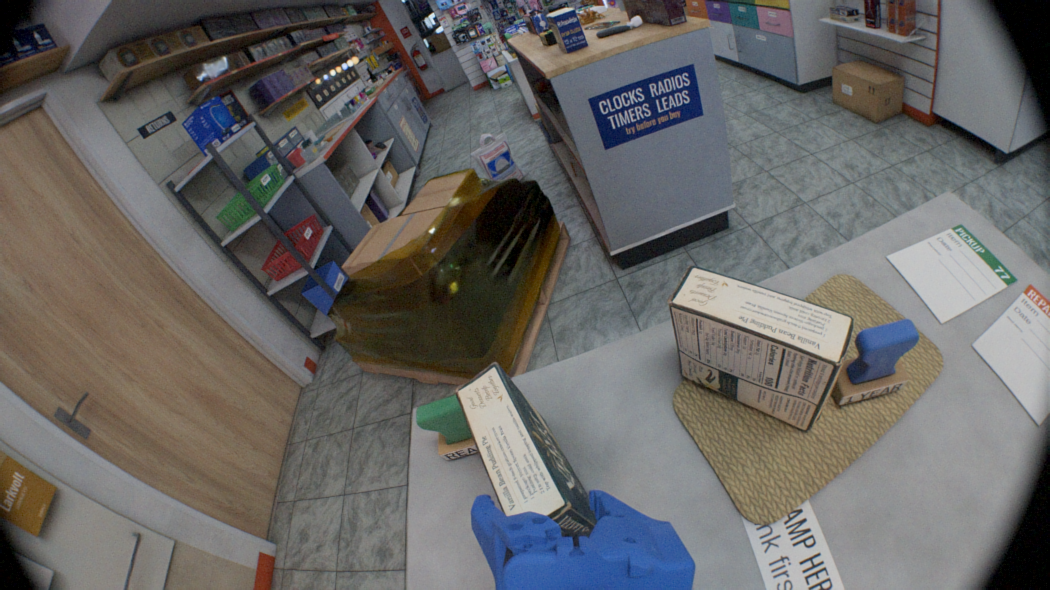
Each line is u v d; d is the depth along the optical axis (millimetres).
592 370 320
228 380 1558
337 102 3498
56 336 788
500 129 3627
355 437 1620
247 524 1303
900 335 156
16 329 635
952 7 824
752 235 1488
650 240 1584
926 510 127
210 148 1334
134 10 925
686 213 1484
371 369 1835
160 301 1309
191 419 1276
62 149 890
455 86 6311
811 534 161
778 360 181
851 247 276
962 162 1106
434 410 276
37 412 629
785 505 179
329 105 3304
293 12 2702
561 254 1892
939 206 244
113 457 866
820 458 186
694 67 1093
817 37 1795
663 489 228
